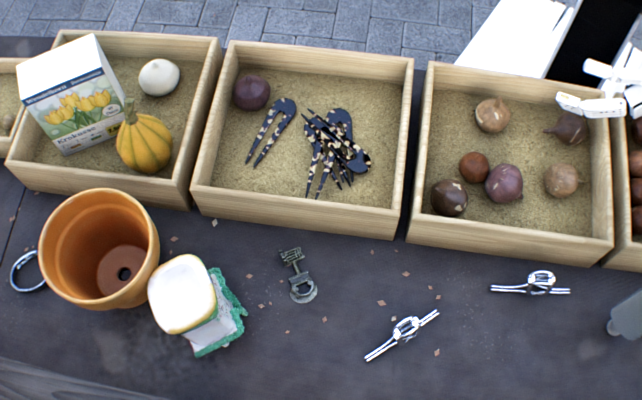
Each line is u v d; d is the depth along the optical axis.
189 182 0.789
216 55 0.833
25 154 0.797
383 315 0.748
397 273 0.769
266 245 0.790
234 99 0.811
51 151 0.818
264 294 0.763
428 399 0.703
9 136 0.841
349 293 0.761
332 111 0.818
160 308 0.644
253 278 0.772
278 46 0.816
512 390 0.702
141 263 0.773
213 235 0.798
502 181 0.726
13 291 0.772
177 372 0.725
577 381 0.701
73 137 0.781
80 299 0.634
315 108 0.829
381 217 0.720
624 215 0.703
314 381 0.717
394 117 0.823
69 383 0.488
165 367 0.728
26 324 0.753
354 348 0.732
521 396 0.698
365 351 0.730
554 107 0.825
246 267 0.779
